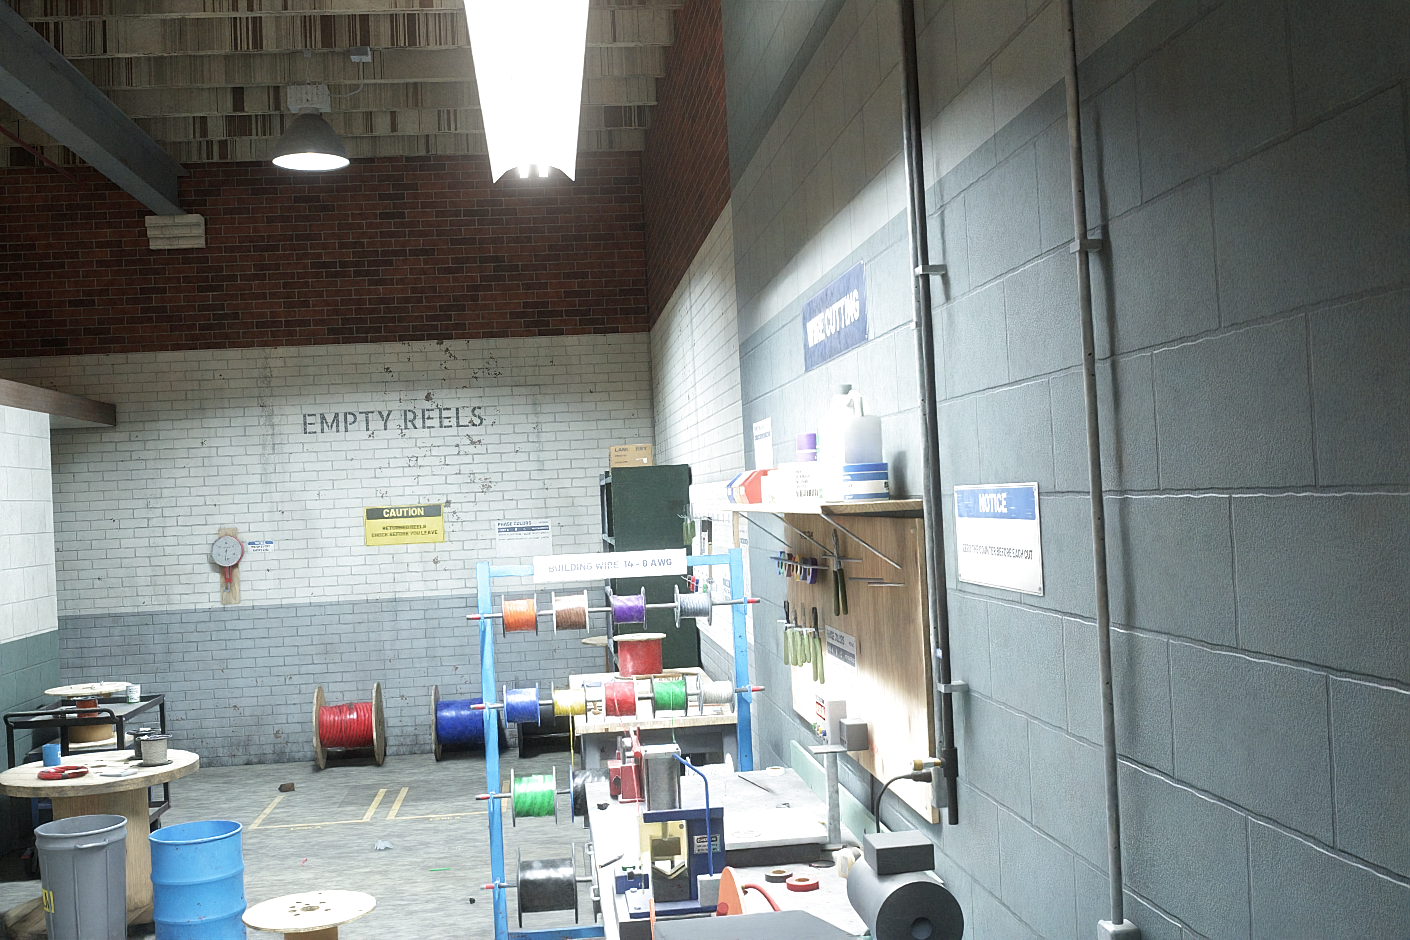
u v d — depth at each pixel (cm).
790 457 487.3
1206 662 182.2
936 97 291.4
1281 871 164.7
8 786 613.7
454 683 1055.1
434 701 1002.9
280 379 1046.4
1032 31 233.8
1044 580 241.6
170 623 1032.3
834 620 414.0
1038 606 245.1
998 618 267.6
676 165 823.2
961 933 245.6
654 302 1025.0
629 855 386.4
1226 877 178.8
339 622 1046.5
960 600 292.1
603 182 1078.3
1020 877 261.1
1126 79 197.8
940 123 289.6
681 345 844.1
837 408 339.5
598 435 1072.6
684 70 757.5
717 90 629.1
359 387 1052.9
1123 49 198.2
